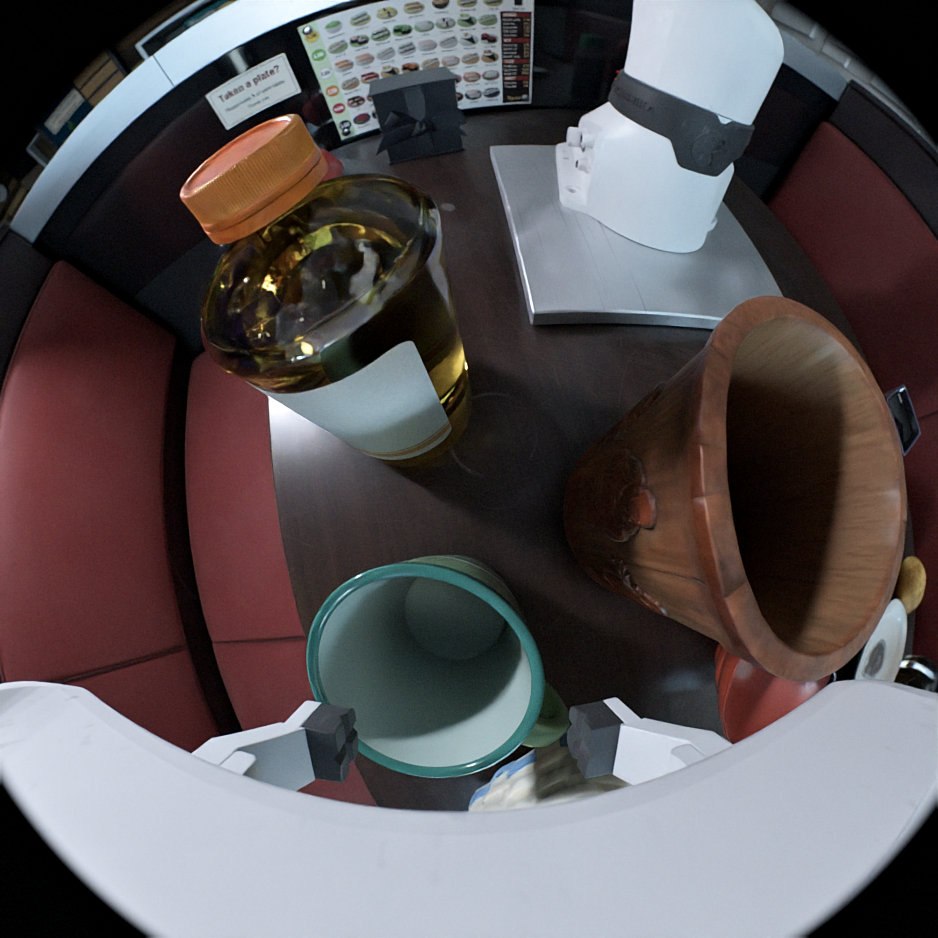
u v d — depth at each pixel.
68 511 0.227
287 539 0.218
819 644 0.053
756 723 0.130
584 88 0.274
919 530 0.275
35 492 0.168
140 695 0.251
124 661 0.253
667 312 0.210
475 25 0.154
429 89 0.194
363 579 0.102
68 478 0.234
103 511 0.298
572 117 0.306
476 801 0.149
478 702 0.133
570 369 0.225
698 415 0.060
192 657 0.433
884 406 0.054
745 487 0.151
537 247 0.226
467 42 0.184
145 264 0.333
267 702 0.454
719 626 0.062
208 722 0.359
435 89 0.196
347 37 0.138
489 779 0.177
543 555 0.205
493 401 0.225
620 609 0.195
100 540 0.280
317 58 0.156
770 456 0.125
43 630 0.131
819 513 0.093
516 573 0.205
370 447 0.162
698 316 0.209
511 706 0.109
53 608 0.160
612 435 0.142
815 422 0.090
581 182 0.230
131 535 0.349
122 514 0.338
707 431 0.058
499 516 0.211
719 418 0.058
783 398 0.099
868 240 0.232
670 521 0.075
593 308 0.213
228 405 0.563
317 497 0.222
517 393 0.225
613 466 0.118
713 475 0.057
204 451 0.549
